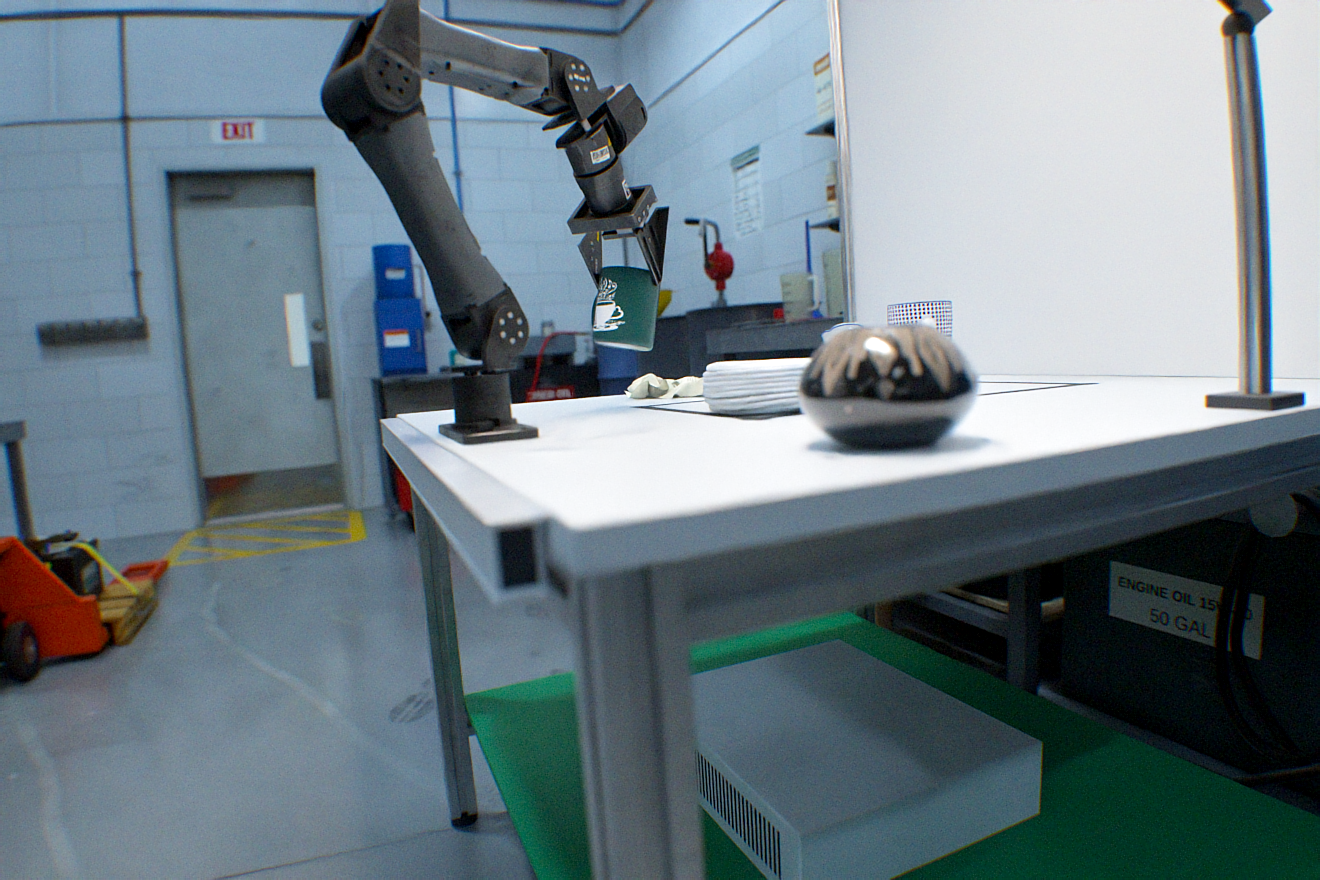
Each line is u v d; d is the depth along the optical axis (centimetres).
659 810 40.7
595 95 89.9
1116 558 143.4
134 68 409.9
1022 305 127.6
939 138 140.4
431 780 156.0
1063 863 83.0
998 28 124.2
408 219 76.4
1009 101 124.5
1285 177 86.5
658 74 472.6
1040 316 124.5
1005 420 65.4
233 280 451.9
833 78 163.8
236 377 456.7
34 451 405.6
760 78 367.6
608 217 96.5
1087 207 113.8
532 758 117.3
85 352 412.9
